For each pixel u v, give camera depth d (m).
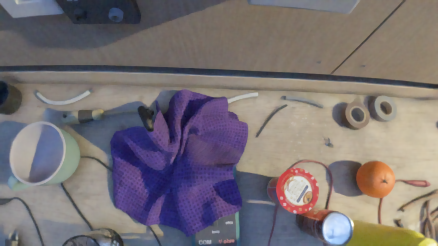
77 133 0.474
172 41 0.317
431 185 0.483
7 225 0.406
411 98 0.546
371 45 0.310
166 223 0.431
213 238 0.393
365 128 0.514
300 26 0.281
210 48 0.332
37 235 0.408
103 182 0.449
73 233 0.416
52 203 0.429
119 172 0.441
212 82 0.491
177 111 0.449
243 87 0.512
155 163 0.420
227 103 0.492
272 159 0.482
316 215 0.371
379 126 0.518
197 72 0.465
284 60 0.359
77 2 0.223
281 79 0.472
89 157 0.457
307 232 0.398
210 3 0.248
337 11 0.180
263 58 0.355
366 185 0.430
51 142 0.449
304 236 0.440
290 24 0.278
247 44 0.321
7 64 0.366
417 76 0.388
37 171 0.419
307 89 0.516
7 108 0.451
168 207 0.438
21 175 0.369
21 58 0.350
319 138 0.501
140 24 0.282
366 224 0.390
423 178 0.487
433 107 0.544
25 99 0.488
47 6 0.221
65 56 0.350
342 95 0.535
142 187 0.444
